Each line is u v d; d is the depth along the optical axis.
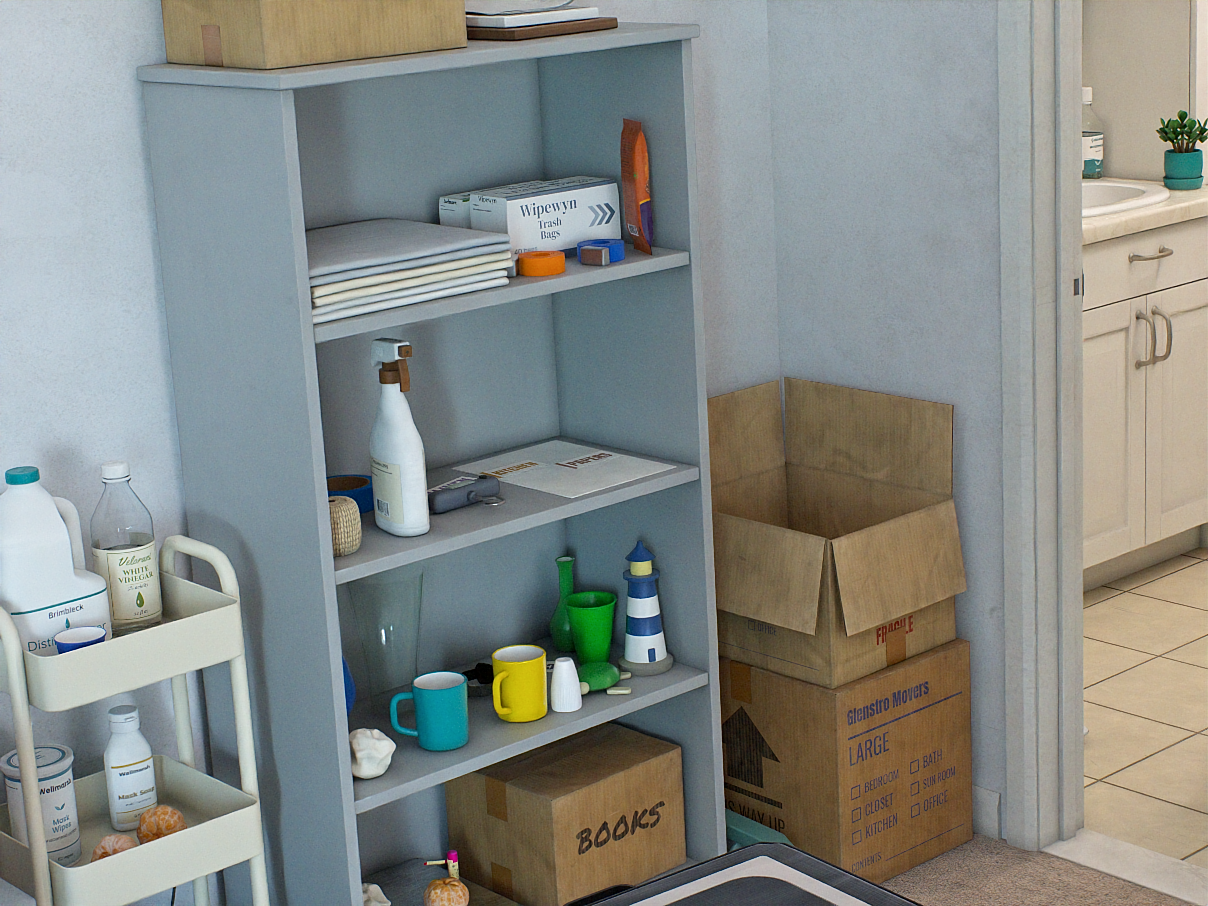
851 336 4.004
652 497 3.643
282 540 3.158
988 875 3.840
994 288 3.744
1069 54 3.629
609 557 3.754
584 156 3.598
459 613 3.702
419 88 3.493
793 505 4.114
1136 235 5.009
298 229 2.989
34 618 2.960
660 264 3.428
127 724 3.188
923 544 3.779
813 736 3.740
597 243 3.440
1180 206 5.076
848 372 4.027
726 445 4.001
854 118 3.895
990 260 3.738
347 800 3.185
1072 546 3.831
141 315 3.270
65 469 3.227
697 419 3.526
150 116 3.189
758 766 3.857
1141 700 4.569
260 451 3.153
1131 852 3.887
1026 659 3.840
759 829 3.776
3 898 3.265
